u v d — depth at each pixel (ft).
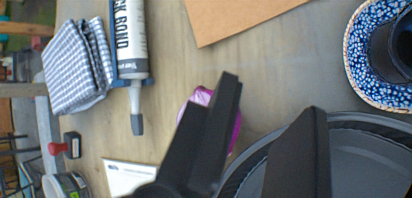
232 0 0.864
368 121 0.472
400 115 0.483
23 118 10.483
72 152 1.545
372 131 0.517
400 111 0.438
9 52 8.443
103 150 1.429
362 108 0.553
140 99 1.203
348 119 0.512
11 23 5.272
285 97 0.745
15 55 8.691
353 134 0.564
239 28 0.847
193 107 0.220
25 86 1.817
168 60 1.085
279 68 0.762
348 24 0.533
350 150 0.564
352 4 0.573
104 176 1.415
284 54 0.749
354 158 0.552
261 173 0.781
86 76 1.189
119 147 1.321
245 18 0.832
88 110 1.531
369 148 0.527
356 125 0.528
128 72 1.030
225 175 0.778
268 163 0.255
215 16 0.906
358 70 0.541
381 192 0.496
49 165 2.505
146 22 1.177
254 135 0.817
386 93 0.484
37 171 9.657
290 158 0.204
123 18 1.052
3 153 6.866
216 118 0.182
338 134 0.600
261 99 0.805
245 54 0.847
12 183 12.856
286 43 0.743
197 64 0.985
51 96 1.440
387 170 0.491
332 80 0.630
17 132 11.729
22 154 11.418
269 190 0.214
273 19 0.772
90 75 1.195
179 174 0.170
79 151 1.593
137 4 1.078
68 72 1.296
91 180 1.553
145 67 1.067
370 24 0.518
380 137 0.510
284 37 0.748
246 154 0.731
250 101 0.833
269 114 0.782
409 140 0.435
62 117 1.808
